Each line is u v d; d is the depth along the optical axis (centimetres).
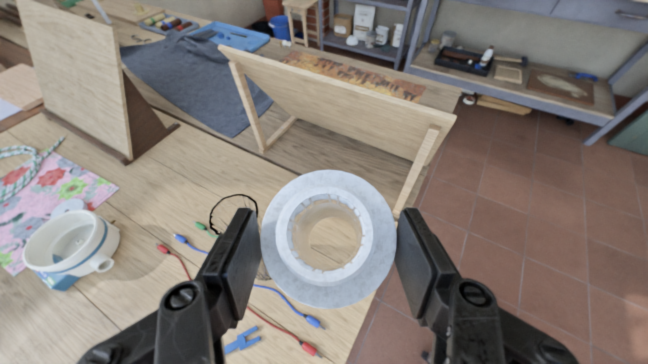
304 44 273.0
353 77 87.1
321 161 64.3
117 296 45.4
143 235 52.5
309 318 41.8
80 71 60.0
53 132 72.6
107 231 48.6
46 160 65.5
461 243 133.7
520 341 6.7
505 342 6.6
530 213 144.0
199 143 68.9
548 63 197.2
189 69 91.7
